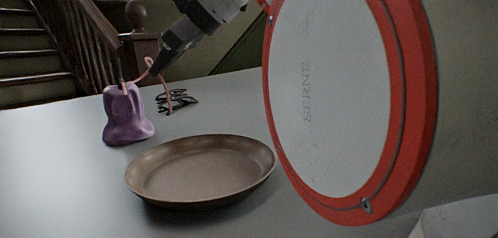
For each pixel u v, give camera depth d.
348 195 0.104
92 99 0.983
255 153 0.431
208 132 0.575
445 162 0.075
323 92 0.109
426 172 0.075
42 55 2.206
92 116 0.756
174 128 0.614
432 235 0.226
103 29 1.387
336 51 0.098
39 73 2.214
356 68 0.089
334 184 0.111
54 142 0.571
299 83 0.127
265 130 0.567
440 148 0.072
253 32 2.372
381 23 0.077
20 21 2.532
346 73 0.094
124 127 0.529
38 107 0.906
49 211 0.334
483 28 0.070
